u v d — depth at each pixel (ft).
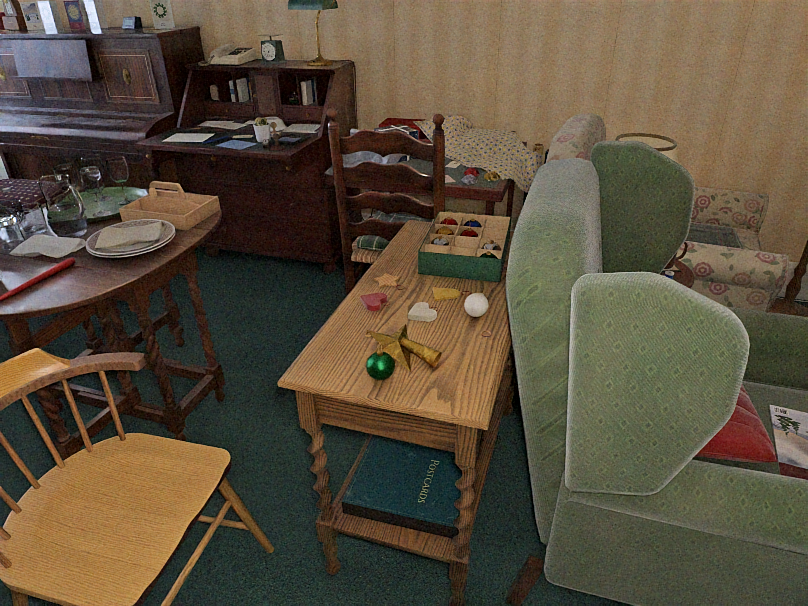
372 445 5.412
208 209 6.403
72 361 4.405
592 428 3.254
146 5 10.270
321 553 5.359
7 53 10.326
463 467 3.902
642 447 3.270
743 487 3.501
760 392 5.095
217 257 10.894
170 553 3.867
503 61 8.884
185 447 4.680
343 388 3.782
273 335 8.558
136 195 7.063
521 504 5.811
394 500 4.849
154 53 9.388
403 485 4.989
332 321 4.494
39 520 4.063
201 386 6.816
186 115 9.710
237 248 10.488
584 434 3.293
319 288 9.778
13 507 4.077
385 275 5.087
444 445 3.882
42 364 4.255
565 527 4.043
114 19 10.615
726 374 2.926
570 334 3.109
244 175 9.671
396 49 9.302
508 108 9.224
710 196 8.334
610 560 4.067
